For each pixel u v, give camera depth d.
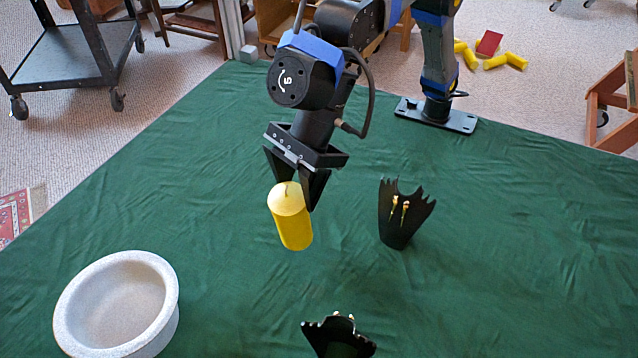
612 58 2.565
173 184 0.877
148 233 0.791
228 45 1.182
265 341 0.646
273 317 0.673
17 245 0.775
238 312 0.680
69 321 0.601
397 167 0.902
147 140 0.975
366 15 0.509
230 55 1.205
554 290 0.697
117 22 2.561
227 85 1.123
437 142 0.955
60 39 2.430
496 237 0.773
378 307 0.682
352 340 0.629
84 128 2.164
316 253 0.756
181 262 0.746
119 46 2.353
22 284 0.718
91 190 0.869
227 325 0.665
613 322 0.656
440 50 0.788
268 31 2.526
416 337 0.647
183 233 0.790
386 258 0.746
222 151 0.945
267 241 0.775
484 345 0.636
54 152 2.040
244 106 1.058
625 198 0.832
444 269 0.729
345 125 0.543
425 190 0.855
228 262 0.745
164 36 2.661
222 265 0.741
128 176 0.895
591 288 0.698
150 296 0.693
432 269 0.729
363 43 0.534
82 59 2.265
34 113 2.261
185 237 0.783
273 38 2.489
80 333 0.623
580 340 0.637
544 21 2.904
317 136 0.553
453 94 0.943
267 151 0.589
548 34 2.776
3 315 0.678
